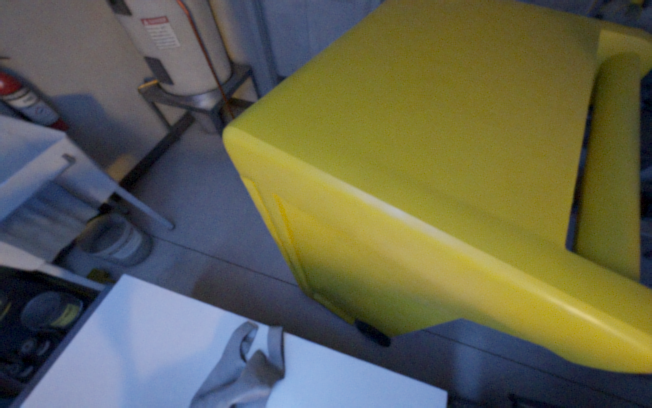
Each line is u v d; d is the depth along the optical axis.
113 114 1.717
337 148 0.382
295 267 0.989
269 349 0.719
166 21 1.402
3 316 1.151
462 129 0.407
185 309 0.798
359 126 0.408
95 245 1.512
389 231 0.355
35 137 1.183
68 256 1.673
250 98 2.351
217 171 2.054
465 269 0.322
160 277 1.595
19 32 1.228
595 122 0.512
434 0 0.664
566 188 0.347
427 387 0.688
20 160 1.259
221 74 1.798
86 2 1.430
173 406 0.669
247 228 1.776
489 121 0.418
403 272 0.478
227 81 1.868
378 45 0.541
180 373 0.708
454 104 0.440
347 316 1.391
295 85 0.463
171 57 1.548
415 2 0.656
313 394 0.681
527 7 0.648
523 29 0.586
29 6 1.236
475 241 0.305
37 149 1.297
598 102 0.545
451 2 0.658
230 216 1.828
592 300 0.271
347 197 0.353
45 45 1.323
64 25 1.371
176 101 1.799
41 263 1.097
